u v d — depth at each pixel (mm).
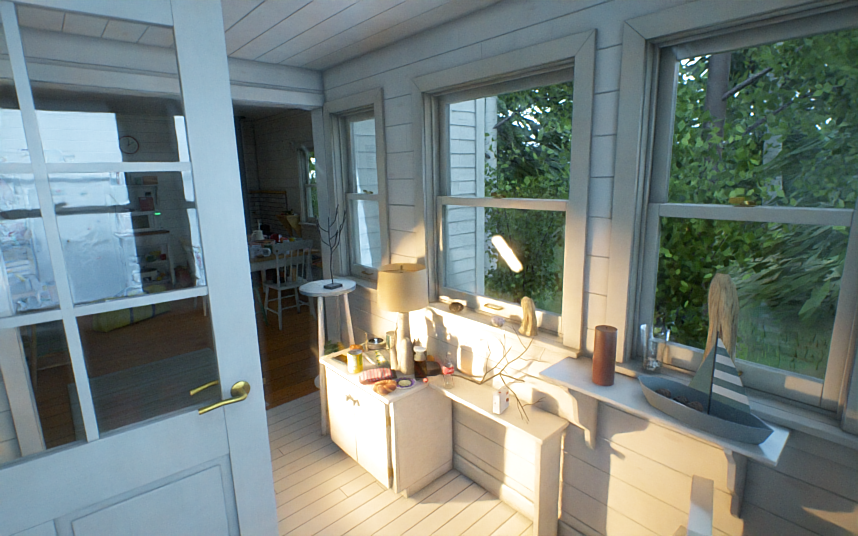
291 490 2197
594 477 1702
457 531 1921
